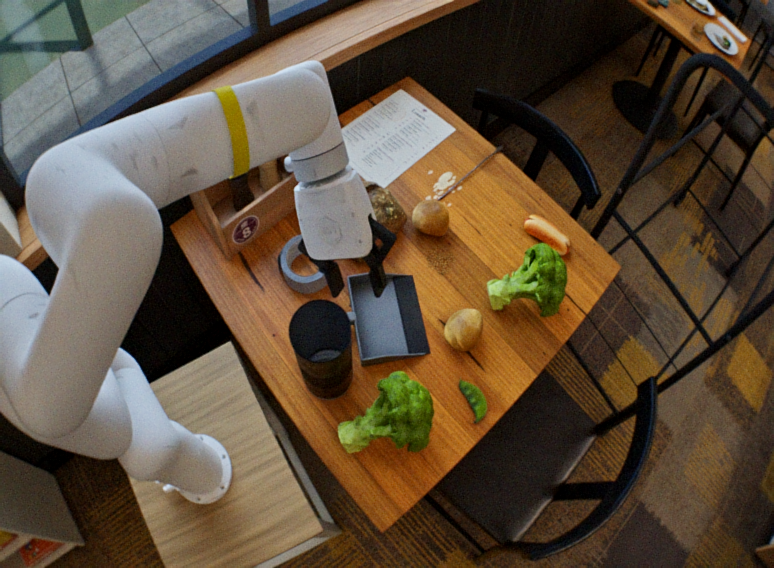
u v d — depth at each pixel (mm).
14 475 993
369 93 1412
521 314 979
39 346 231
